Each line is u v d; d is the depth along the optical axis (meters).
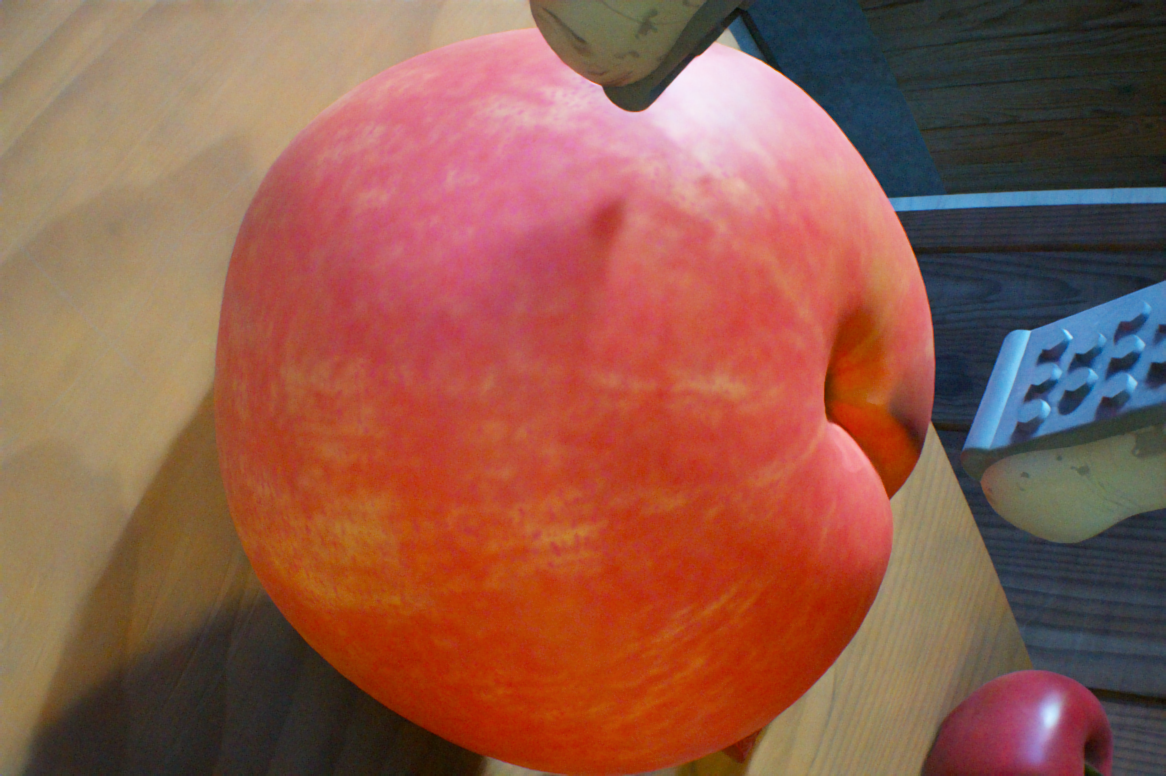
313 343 0.077
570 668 0.080
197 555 0.119
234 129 0.119
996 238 0.612
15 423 0.100
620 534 0.075
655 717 0.083
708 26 0.059
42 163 0.100
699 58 0.088
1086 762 0.278
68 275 0.104
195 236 0.117
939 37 1.621
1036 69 1.569
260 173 0.123
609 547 0.075
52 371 0.103
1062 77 1.554
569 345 0.073
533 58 0.086
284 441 0.080
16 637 0.100
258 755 0.125
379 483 0.075
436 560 0.076
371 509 0.076
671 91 0.082
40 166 0.100
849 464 0.091
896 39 1.674
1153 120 1.516
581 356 0.073
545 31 0.067
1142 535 0.433
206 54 0.115
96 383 0.108
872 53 1.729
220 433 0.093
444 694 0.085
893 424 0.099
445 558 0.076
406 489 0.074
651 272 0.075
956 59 1.644
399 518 0.075
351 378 0.075
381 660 0.086
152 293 0.113
